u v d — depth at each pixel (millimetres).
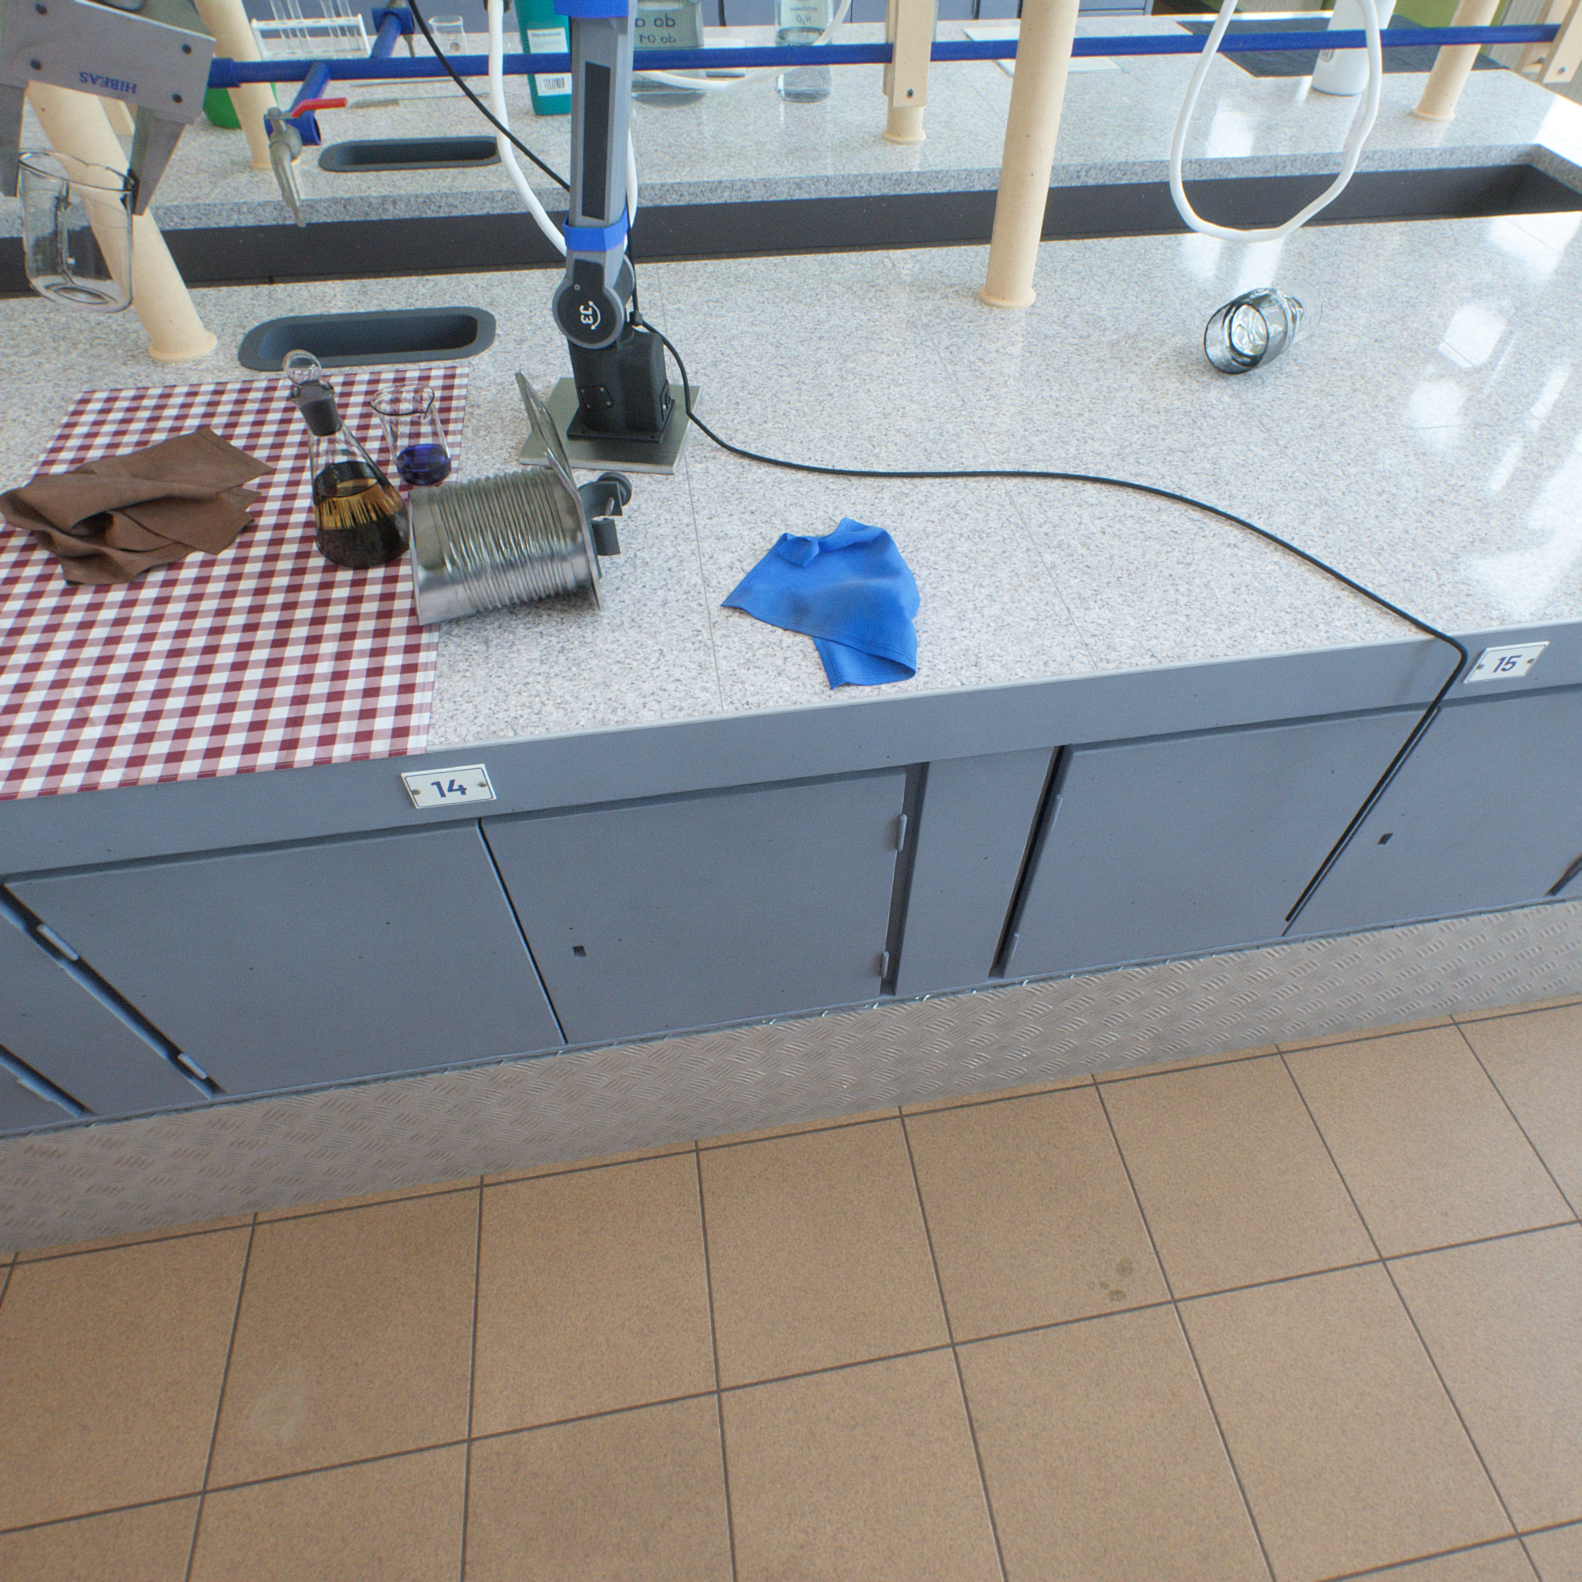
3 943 844
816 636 806
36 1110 1057
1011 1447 1194
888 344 1132
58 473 939
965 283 1238
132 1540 1126
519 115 1612
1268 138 1600
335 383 1054
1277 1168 1412
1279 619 833
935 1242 1342
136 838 742
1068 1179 1398
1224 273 1269
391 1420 1203
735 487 945
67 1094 1072
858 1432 1201
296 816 753
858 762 818
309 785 731
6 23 700
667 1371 1240
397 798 757
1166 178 1550
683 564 868
